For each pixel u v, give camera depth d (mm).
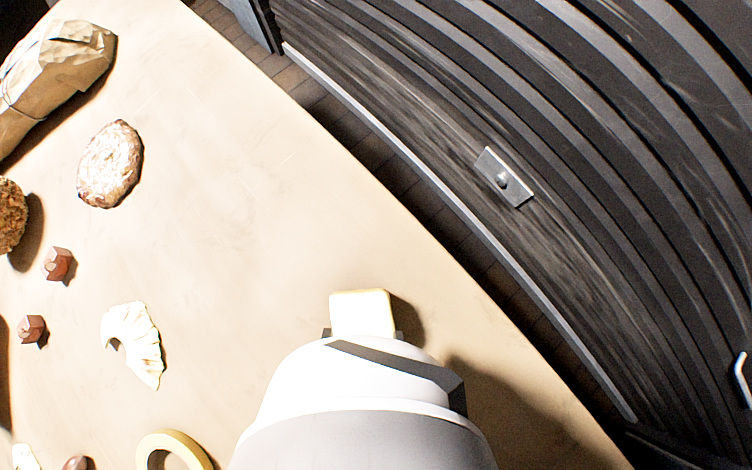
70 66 210
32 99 203
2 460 176
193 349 192
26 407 188
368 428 54
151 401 186
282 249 201
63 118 246
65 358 196
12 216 196
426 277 193
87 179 213
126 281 204
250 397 185
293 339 190
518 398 175
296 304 194
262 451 53
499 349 182
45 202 227
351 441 50
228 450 178
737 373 252
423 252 196
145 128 229
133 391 188
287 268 199
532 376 177
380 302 164
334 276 196
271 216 206
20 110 203
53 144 240
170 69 241
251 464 50
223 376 188
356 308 163
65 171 231
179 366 191
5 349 201
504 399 175
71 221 219
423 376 72
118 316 193
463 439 57
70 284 208
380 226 200
